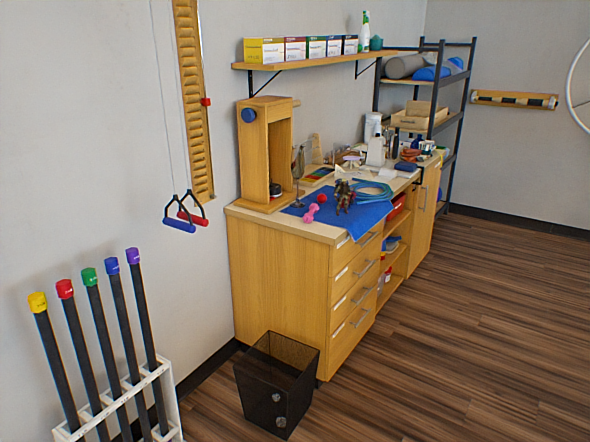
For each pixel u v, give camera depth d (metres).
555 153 3.300
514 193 3.566
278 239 1.782
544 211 3.487
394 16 2.965
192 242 1.781
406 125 2.971
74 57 1.203
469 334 2.368
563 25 3.002
